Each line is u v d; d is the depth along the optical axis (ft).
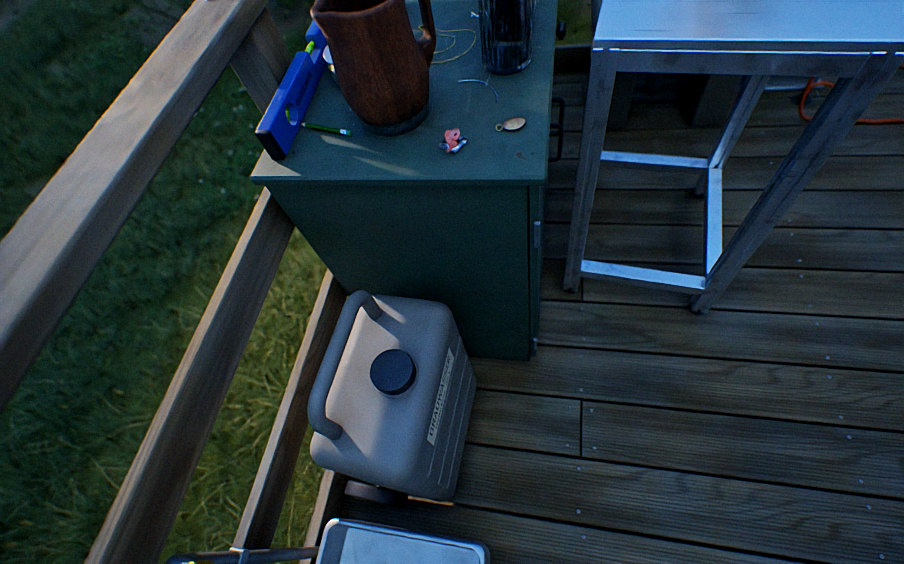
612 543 3.167
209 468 5.589
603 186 4.845
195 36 1.889
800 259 4.039
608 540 3.180
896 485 3.069
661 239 4.386
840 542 2.960
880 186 4.288
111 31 13.025
